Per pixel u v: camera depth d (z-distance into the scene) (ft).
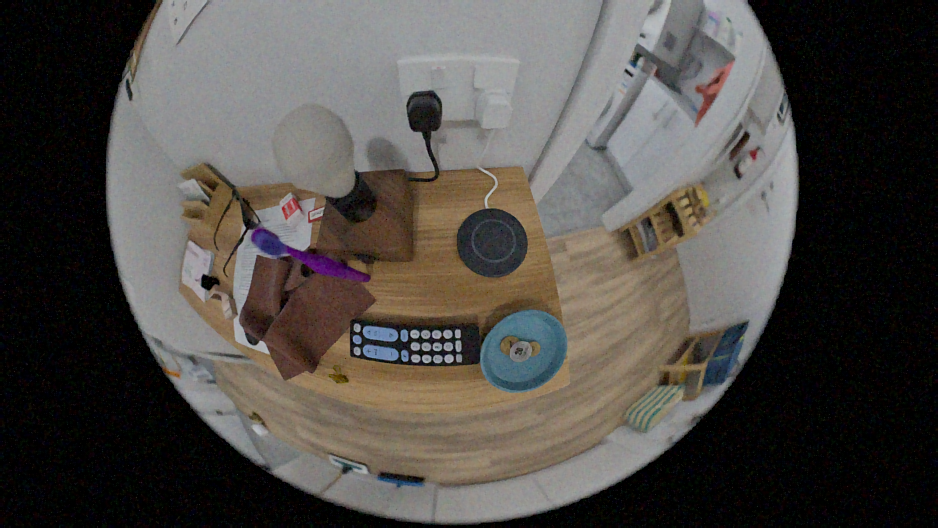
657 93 2.361
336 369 0.426
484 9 0.395
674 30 1.328
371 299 0.621
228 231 0.703
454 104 0.602
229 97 0.410
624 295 2.467
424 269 0.712
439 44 0.485
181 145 0.414
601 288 2.654
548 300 0.621
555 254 3.157
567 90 0.630
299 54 0.410
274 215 0.809
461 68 0.493
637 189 2.502
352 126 0.713
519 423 1.279
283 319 0.430
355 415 1.283
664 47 1.807
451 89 0.552
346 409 1.330
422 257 0.741
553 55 0.510
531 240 0.779
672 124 2.153
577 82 0.580
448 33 0.456
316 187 0.347
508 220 0.809
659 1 1.091
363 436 0.968
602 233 3.330
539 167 0.999
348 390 0.375
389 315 0.596
